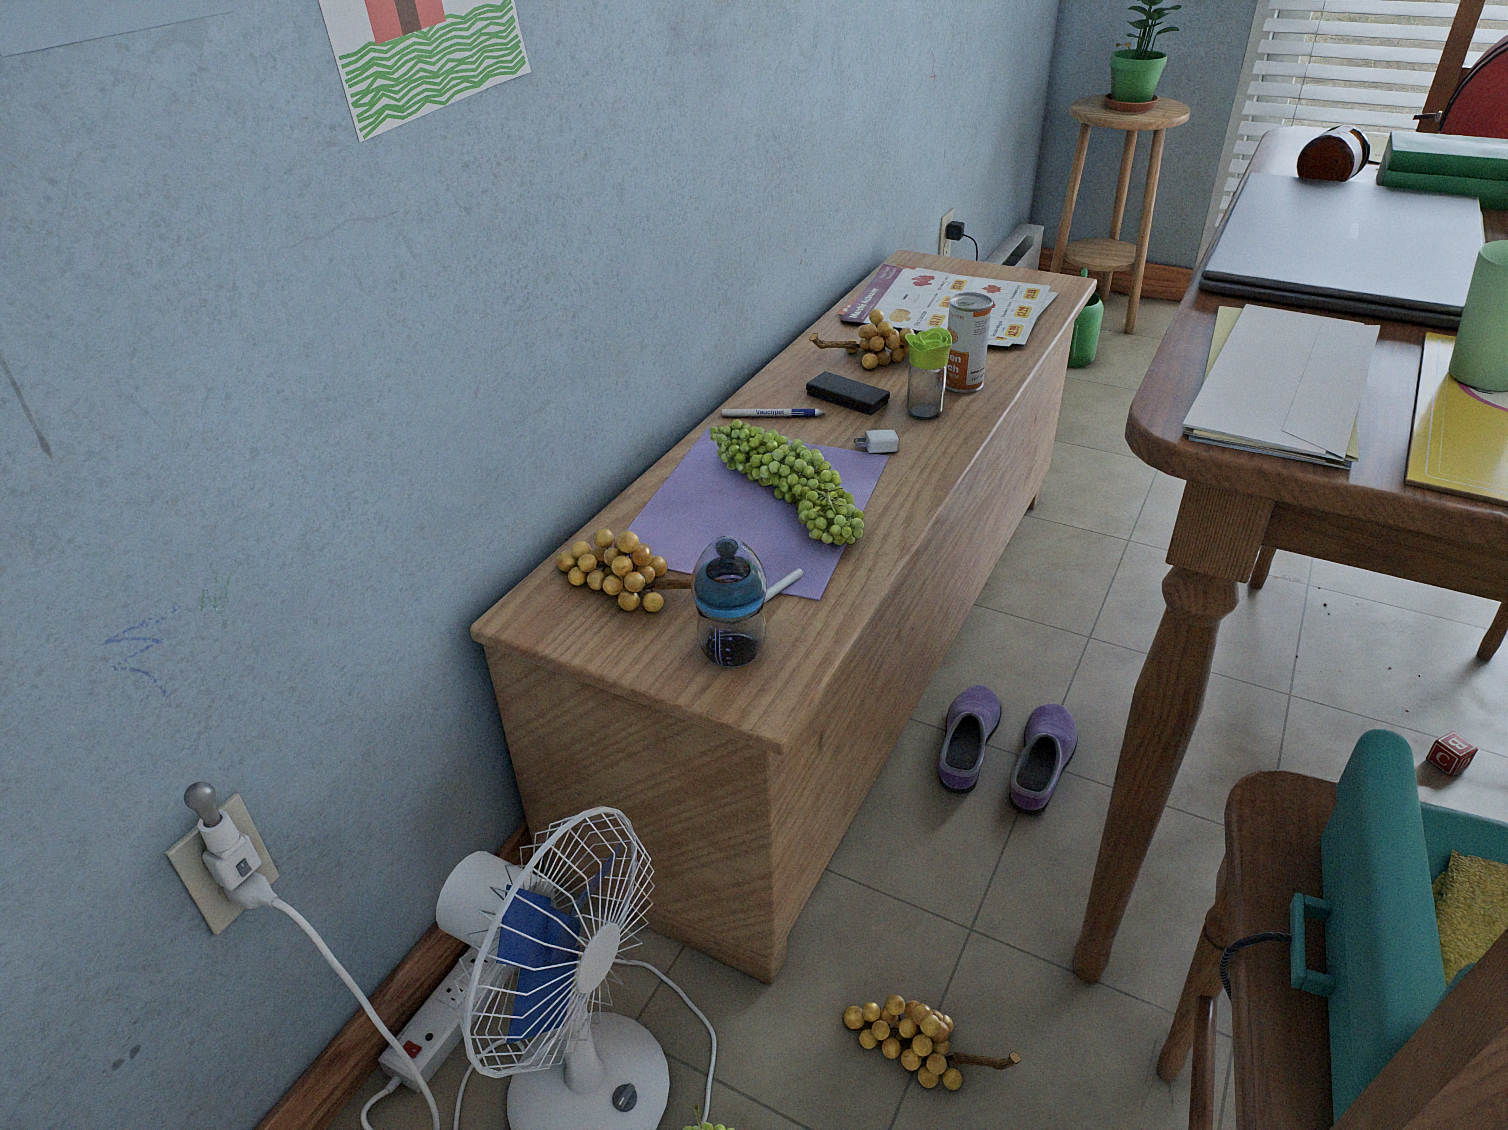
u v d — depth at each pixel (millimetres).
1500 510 653
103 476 701
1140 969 1216
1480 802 1399
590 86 1045
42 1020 769
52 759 722
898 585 1213
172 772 814
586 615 1065
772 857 1054
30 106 603
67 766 734
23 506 660
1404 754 690
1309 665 1624
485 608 1119
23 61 594
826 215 1639
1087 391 2376
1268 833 822
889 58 1697
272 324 788
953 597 1505
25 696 693
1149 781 978
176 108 679
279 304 789
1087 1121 1079
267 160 748
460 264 948
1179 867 1328
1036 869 1332
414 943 1165
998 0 2113
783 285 1567
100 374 681
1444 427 729
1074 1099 1098
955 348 1401
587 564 1083
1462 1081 397
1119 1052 1137
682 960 1241
